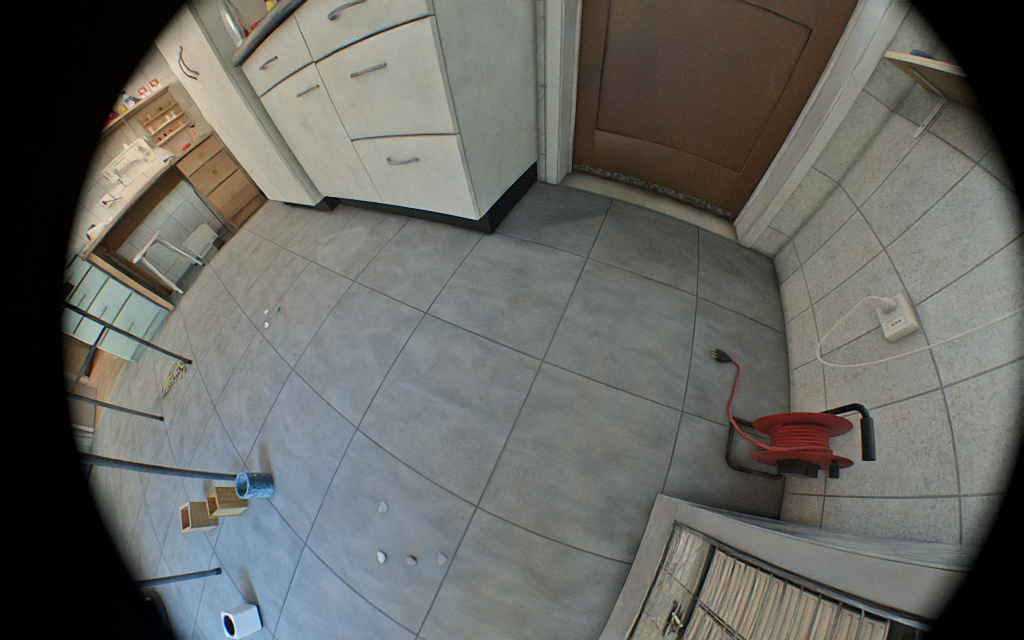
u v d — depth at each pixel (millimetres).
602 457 548
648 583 297
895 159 259
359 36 285
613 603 375
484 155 642
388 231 940
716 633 158
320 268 854
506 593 390
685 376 641
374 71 368
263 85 389
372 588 361
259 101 456
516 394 623
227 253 1010
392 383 629
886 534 158
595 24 532
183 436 440
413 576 393
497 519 478
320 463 503
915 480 152
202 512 300
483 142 609
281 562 339
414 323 721
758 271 841
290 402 579
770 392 606
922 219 212
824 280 552
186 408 500
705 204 985
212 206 973
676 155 864
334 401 593
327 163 716
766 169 713
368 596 348
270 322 724
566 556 437
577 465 540
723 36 420
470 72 426
